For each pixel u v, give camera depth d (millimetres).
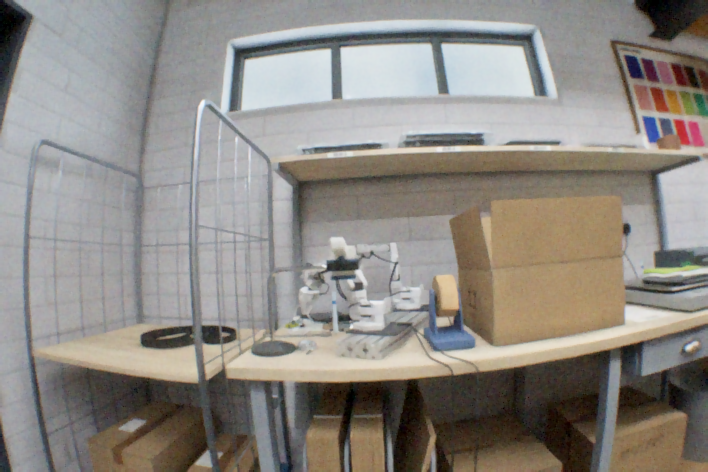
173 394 1408
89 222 1164
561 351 646
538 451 878
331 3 1589
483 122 1477
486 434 1056
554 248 744
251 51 1697
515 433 1024
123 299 1270
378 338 777
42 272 895
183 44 1614
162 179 1527
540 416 1314
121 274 1279
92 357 780
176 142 1544
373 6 1574
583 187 1419
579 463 845
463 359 660
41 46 834
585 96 1467
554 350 648
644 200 1393
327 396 1029
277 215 1476
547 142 1149
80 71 1057
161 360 831
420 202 1450
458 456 941
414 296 1192
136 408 1297
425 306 1197
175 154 1537
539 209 742
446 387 1358
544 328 730
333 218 1462
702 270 769
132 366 749
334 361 726
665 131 1407
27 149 834
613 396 660
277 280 1445
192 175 761
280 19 1593
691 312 671
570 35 1508
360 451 739
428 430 768
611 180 1414
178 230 1495
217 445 1139
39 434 741
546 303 737
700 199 1370
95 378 1081
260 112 1536
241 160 1514
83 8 1005
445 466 948
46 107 904
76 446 832
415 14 1556
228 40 1598
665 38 1461
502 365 652
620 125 1440
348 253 822
